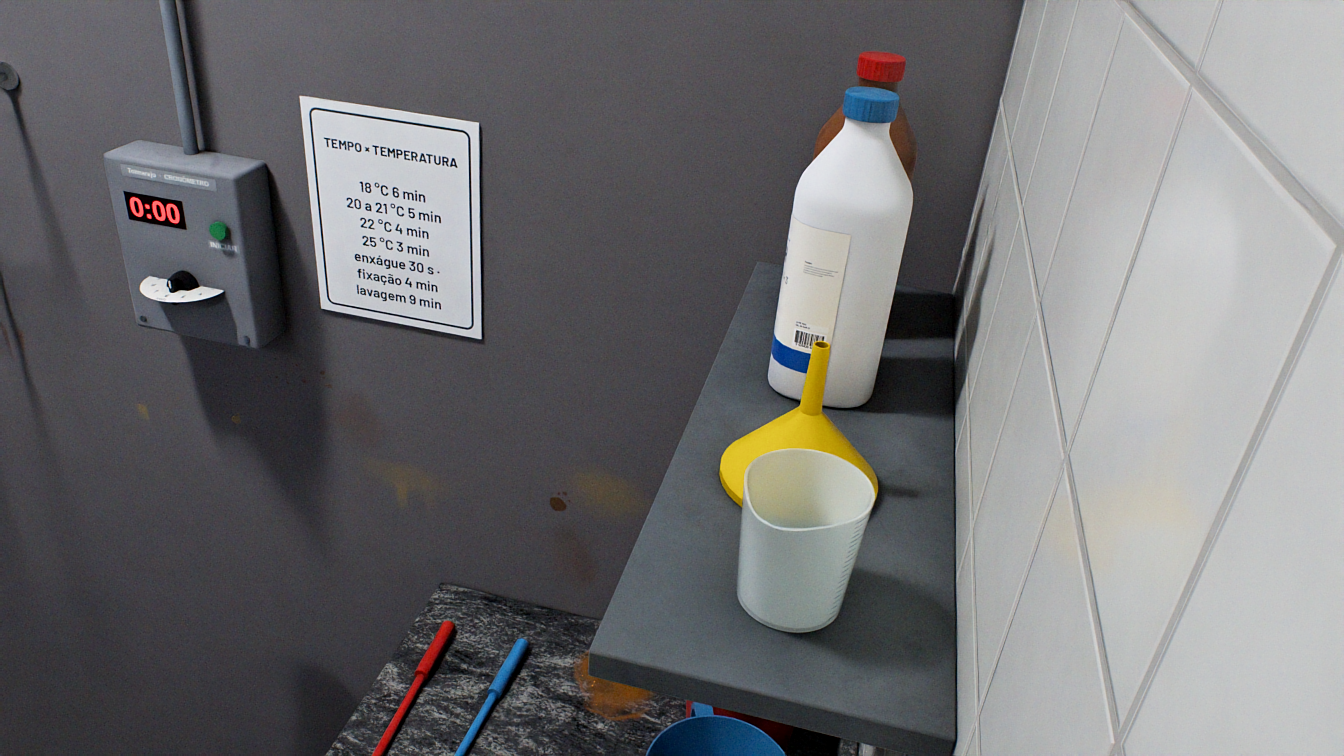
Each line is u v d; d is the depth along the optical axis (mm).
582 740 1195
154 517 1511
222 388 1355
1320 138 226
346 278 1216
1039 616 400
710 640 570
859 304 751
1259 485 223
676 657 557
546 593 1388
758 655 563
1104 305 393
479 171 1106
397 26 1054
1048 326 496
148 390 1390
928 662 568
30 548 1620
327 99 1113
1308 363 211
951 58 936
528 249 1141
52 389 1435
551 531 1332
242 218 1142
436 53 1057
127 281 1307
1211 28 324
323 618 1526
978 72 936
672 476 704
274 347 1299
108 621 1661
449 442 1303
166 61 1140
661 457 1232
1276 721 195
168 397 1387
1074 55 573
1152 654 268
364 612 1497
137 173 1143
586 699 1249
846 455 680
